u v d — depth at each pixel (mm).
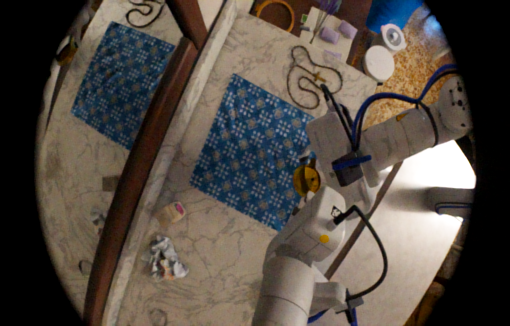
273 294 237
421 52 1535
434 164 662
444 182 660
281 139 583
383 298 646
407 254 651
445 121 254
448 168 661
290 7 750
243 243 574
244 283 570
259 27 594
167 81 411
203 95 587
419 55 1534
